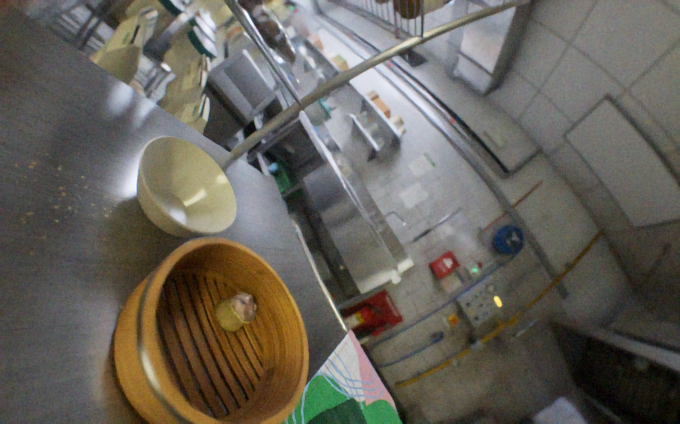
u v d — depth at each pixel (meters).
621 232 1.229
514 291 1.652
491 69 1.660
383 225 2.179
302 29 3.307
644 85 0.634
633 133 0.829
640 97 0.695
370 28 3.386
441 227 2.045
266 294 0.193
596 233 1.524
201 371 0.100
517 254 1.752
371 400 0.266
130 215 0.121
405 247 1.979
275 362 0.156
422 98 2.577
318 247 2.178
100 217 0.094
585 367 1.080
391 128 2.319
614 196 1.182
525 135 2.066
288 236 0.407
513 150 2.070
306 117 2.214
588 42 0.850
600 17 0.670
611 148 1.060
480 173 2.058
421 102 2.503
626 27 0.559
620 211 1.188
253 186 0.382
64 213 0.068
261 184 0.422
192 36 0.505
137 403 0.051
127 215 0.118
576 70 1.069
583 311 1.346
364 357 0.362
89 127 0.102
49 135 0.066
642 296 0.906
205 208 0.198
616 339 0.677
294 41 3.448
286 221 0.440
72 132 0.085
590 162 1.323
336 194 1.695
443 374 1.572
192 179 0.194
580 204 1.670
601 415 0.679
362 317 1.734
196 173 0.196
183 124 0.249
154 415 0.050
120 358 0.058
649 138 0.739
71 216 0.072
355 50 3.163
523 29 1.280
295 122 2.103
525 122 1.956
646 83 0.616
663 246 0.808
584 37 0.856
